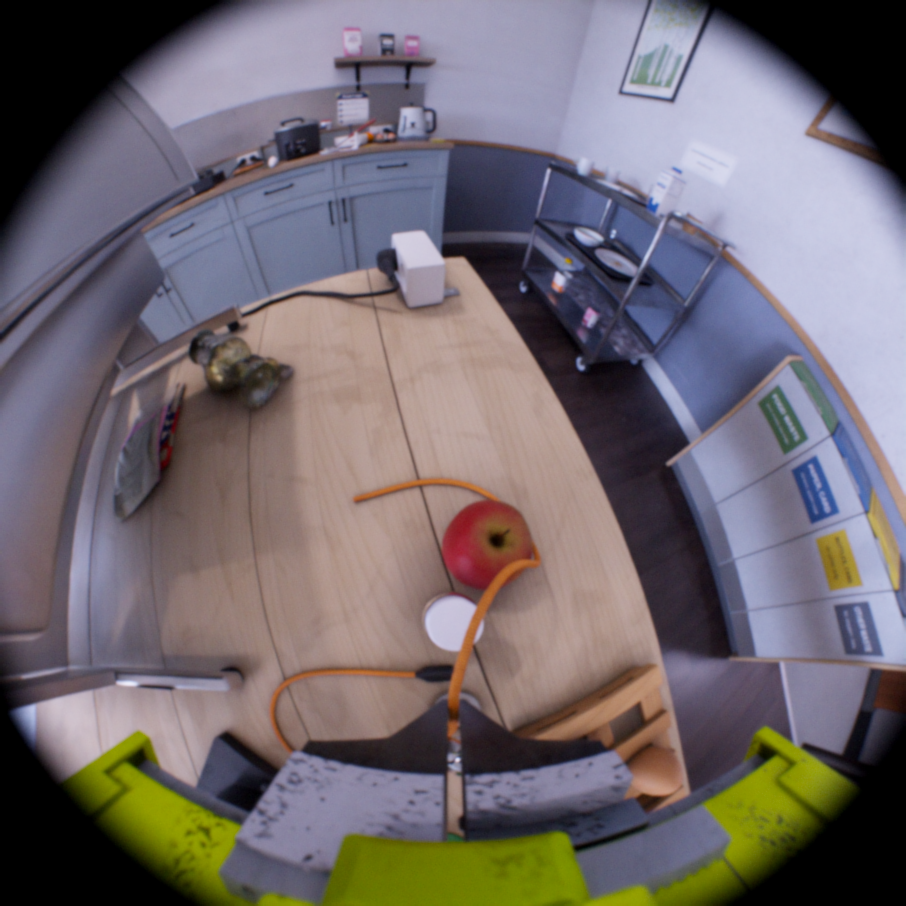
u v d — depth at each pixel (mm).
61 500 63
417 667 189
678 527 1090
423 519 241
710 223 690
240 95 431
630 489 1148
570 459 277
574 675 192
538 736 145
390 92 705
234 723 133
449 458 266
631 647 203
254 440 254
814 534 468
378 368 302
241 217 794
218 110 438
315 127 642
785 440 572
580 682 189
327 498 239
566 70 644
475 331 339
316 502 237
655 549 1041
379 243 1295
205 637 165
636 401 1366
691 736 641
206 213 670
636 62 398
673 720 163
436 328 336
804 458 503
